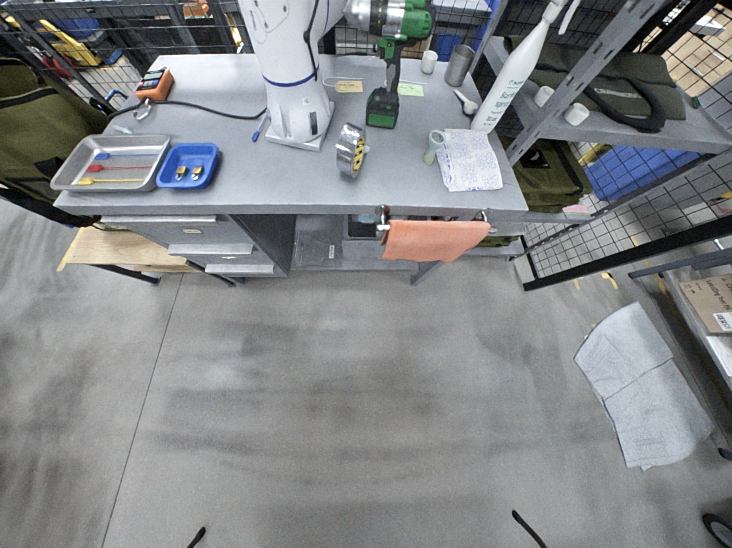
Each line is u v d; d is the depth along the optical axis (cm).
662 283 125.5
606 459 87.8
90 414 86.7
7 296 104.8
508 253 115.9
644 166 124.4
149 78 52.8
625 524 78.7
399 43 37.1
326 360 101.5
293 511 78.6
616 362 103.9
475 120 51.0
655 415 94.1
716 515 75.7
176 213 43.4
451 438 90.3
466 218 79.9
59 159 46.5
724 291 92.5
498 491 83.0
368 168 46.1
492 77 81.0
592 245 135.0
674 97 51.8
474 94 60.5
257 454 85.3
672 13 132.1
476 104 54.7
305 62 35.0
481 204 43.6
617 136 45.1
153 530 73.6
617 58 56.8
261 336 104.4
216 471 82.1
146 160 44.6
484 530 78.0
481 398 97.0
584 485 84.0
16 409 85.3
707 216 152.0
